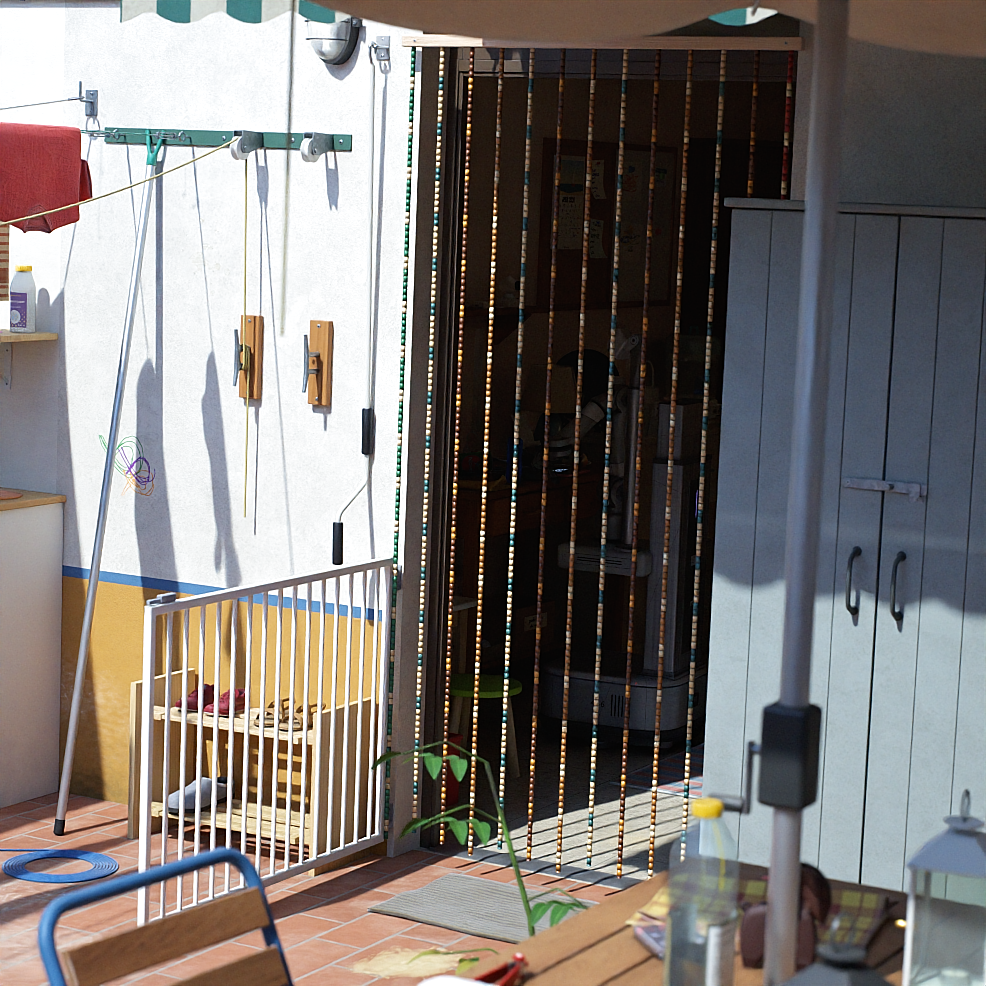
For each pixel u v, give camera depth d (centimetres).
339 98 635.2
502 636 850.4
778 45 568.4
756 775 543.4
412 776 652.3
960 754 519.5
